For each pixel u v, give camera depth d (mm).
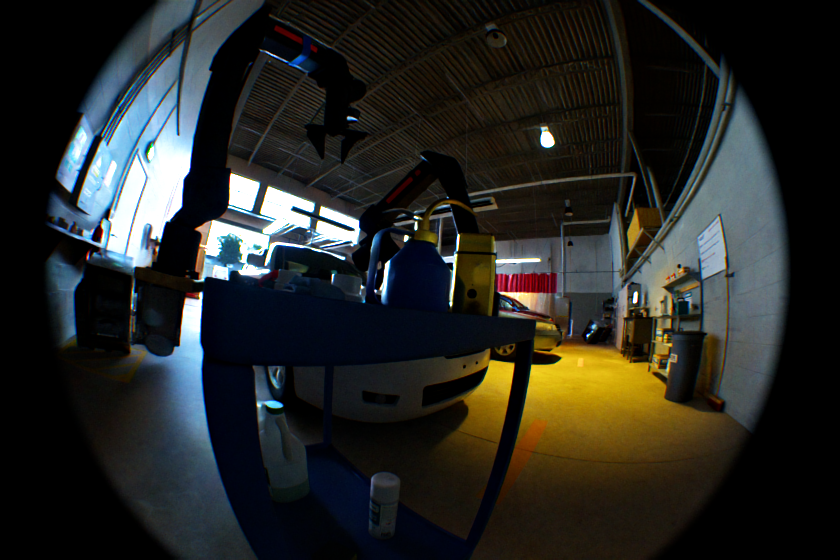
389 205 616
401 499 686
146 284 1017
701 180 1063
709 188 931
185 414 720
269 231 8044
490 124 5766
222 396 65
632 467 579
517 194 9568
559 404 1791
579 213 9812
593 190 7648
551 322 4166
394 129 6590
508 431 326
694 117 1784
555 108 4477
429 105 5391
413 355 146
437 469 938
